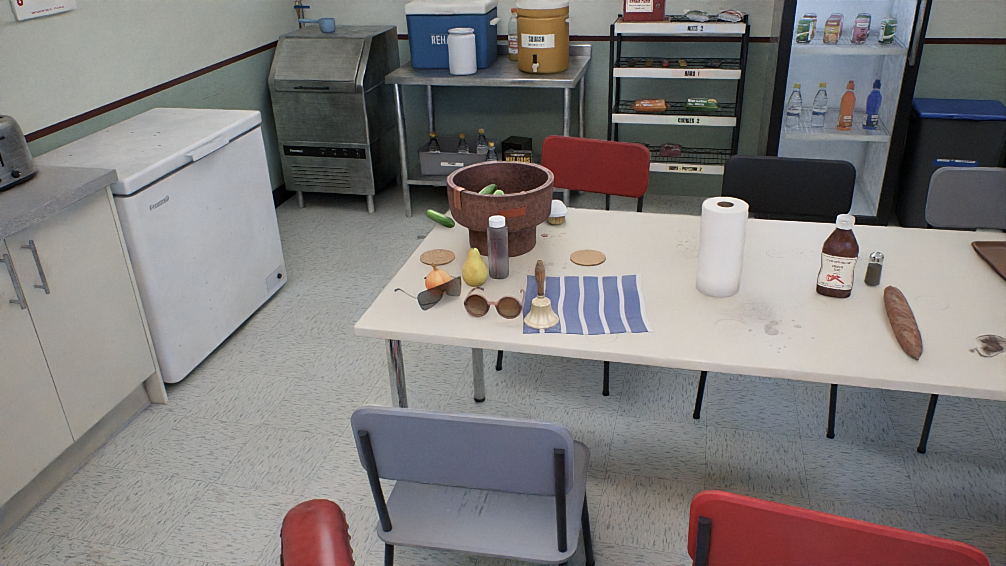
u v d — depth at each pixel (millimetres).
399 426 1510
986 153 3858
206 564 2240
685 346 1787
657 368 3051
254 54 4393
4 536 2357
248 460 2643
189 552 2283
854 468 2504
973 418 2709
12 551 2311
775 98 3715
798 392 2879
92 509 2458
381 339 3318
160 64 3644
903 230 2314
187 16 3805
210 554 2273
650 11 3961
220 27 4068
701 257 1977
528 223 2160
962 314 1871
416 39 4225
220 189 3163
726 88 4346
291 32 4535
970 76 4035
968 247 2196
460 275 2150
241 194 3312
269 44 4534
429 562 2218
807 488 2430
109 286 2612
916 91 4126
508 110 4699
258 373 3118
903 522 2291
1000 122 3776
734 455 2580
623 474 2517
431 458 1548
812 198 2735
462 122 4802
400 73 4203
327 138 4427
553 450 1463
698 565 1352
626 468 2542
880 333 1808
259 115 3391
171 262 2901
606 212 2518
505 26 4483
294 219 4560
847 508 2349
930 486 2420
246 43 4308
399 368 2013
